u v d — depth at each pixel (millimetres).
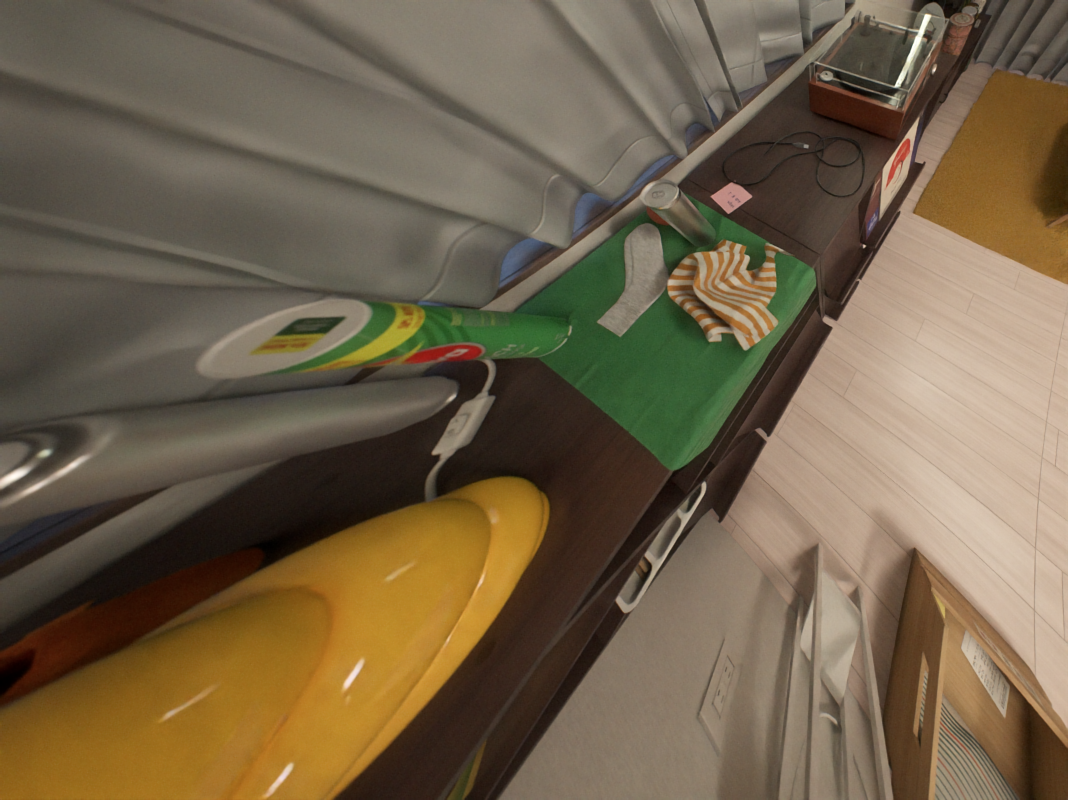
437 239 431
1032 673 910
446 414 420
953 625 933
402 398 389
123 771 216
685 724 638
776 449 1106
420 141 371
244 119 299
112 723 221
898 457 1100
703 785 610
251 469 441
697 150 679
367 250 383
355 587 261
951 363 1261
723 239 524
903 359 1264
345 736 249
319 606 254
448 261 432
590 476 383
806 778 561
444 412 421
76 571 416
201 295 366
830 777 740
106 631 333
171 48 291
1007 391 1215
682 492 586
